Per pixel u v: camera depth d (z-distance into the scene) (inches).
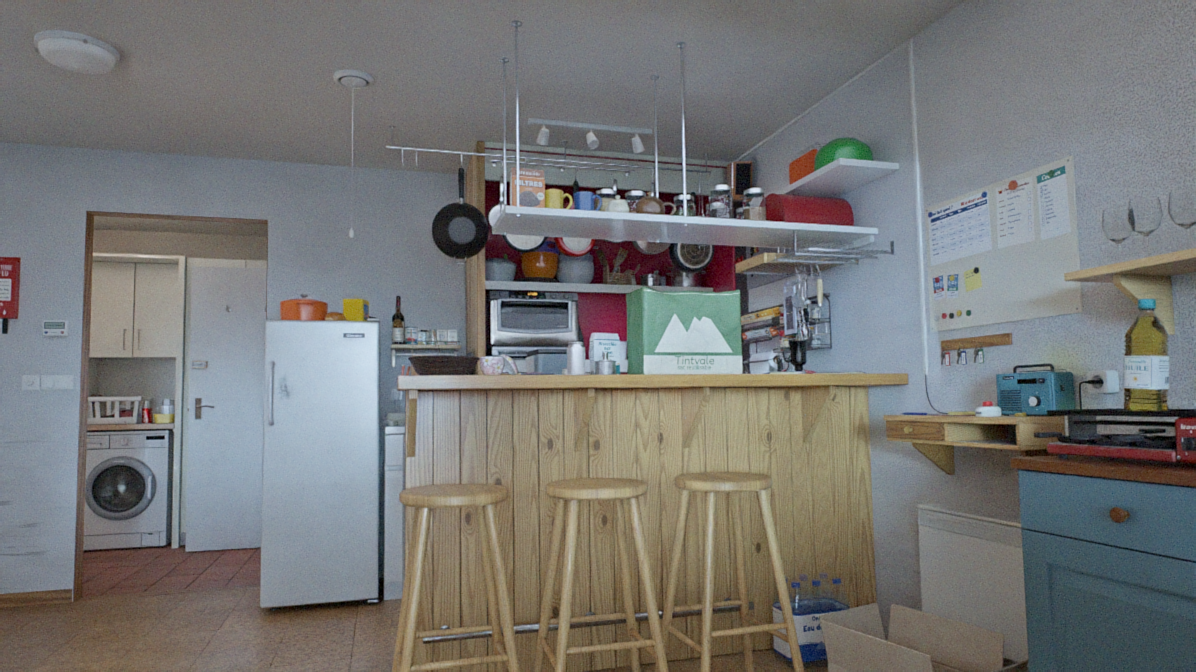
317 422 145.65
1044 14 92.73
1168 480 61.62
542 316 168.47
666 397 115.77
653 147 164.75
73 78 125.87
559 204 111.86
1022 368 95.70
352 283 173.10
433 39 114.34
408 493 83.64
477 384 97.51
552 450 110.08
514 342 165.75
